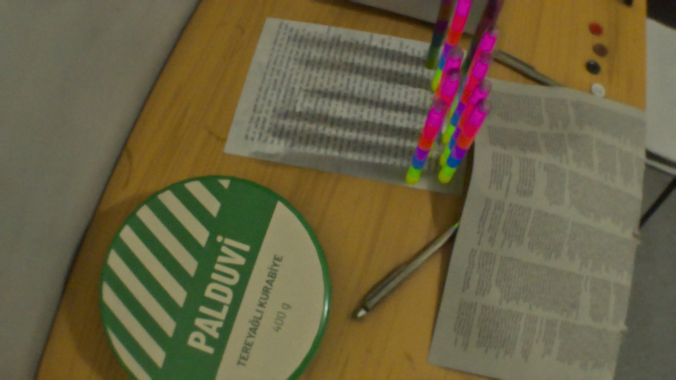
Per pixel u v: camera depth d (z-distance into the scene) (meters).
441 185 0.473
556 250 0.434
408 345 0.424
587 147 0.465
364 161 0.480
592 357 0.413
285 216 0.383
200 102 0.498
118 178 0.469
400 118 0.495
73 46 0.358
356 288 0.440
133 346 0.346
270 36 0.525
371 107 0.499
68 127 0.385
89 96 0.402
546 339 0.412
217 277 0.366
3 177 0.317
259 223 0.381
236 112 0.494
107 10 0.386
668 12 1.161
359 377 0.414
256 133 0.487
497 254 0.435
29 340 0.389
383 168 0.478
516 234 0.434
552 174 0.440
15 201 0.338
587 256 0.437
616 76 0.521
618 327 0.425
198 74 0.509
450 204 0.467
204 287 0.364
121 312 0.355
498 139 0.467
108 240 0.448
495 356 0.410
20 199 0.344
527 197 0.430
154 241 0.374
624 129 0.489
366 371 0.416
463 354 0.415
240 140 0.484
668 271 1.207
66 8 0.333
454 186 0.473
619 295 0.435
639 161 0.483
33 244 0.373
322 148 0.483
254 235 0.378
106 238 0.449
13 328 0.362
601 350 0.416
